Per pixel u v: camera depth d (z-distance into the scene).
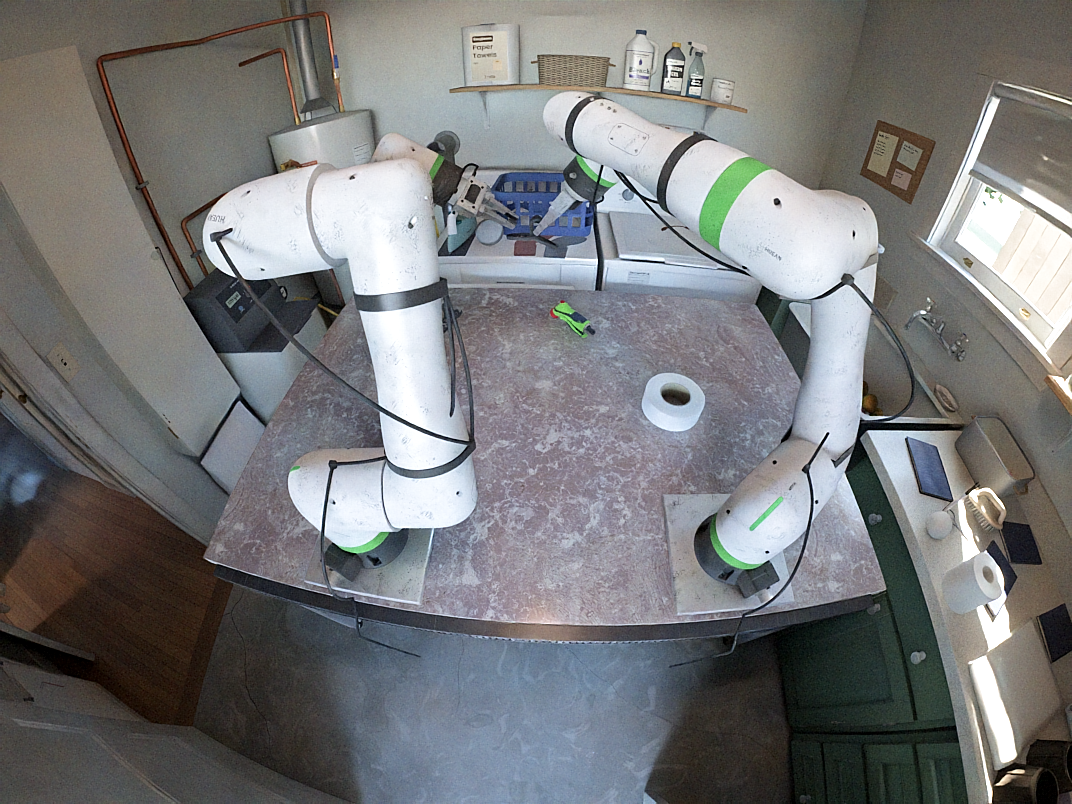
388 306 0.375
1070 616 0.354
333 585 0.612
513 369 1.050
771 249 0.334
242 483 0.764
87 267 0.555
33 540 1.099
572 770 0.943
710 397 0.990
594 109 0.469
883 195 1.218
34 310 0.458
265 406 1.416
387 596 0.610
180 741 0.646
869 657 0.682
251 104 1.137
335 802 0.738
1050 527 0.492
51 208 0.400
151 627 1.049
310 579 0.614
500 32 1.168
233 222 0.299
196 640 1.074
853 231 0.314
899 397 1.195
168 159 0.823
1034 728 0.233
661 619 0.610
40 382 0.492
